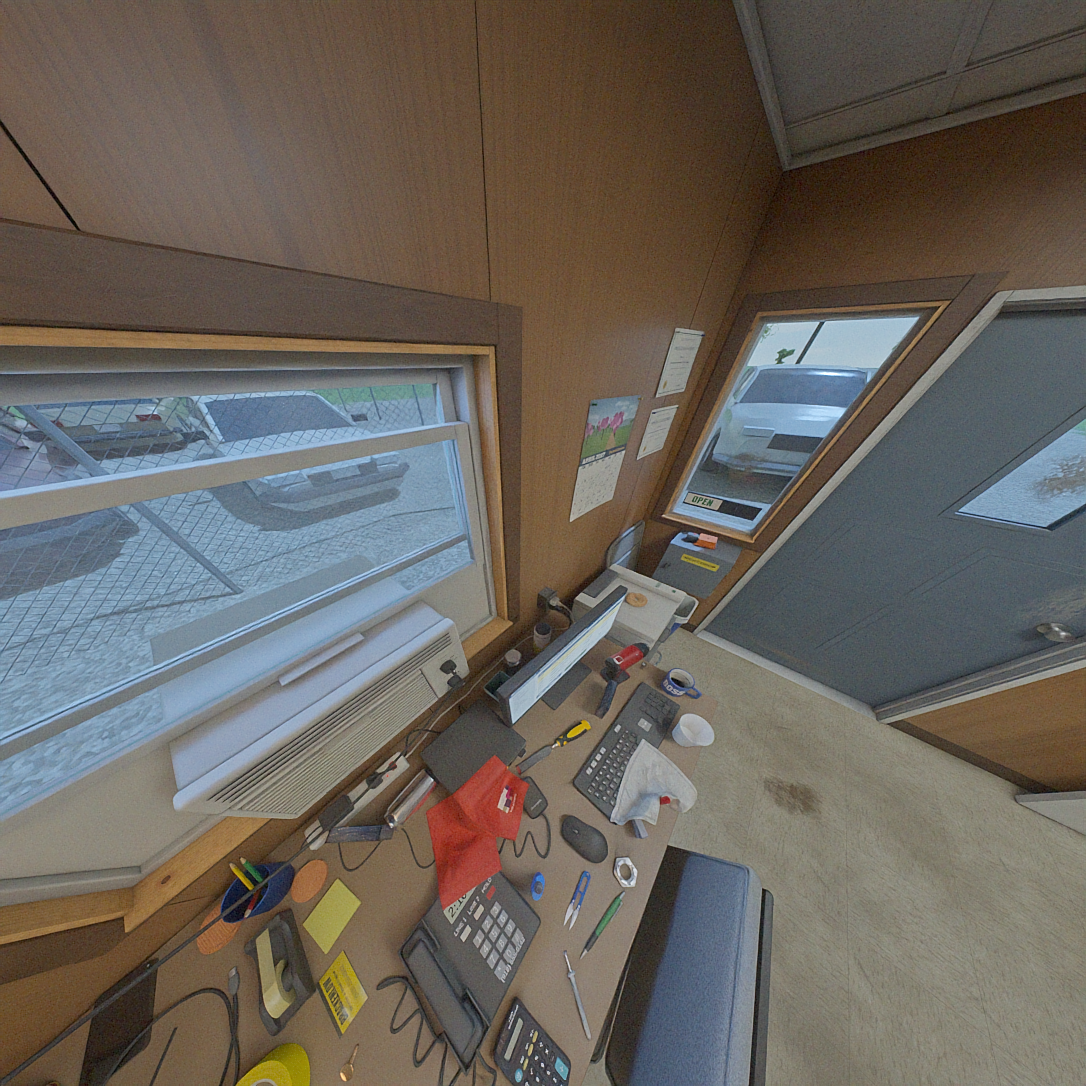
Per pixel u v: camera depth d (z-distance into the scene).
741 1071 0.406
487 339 0.411
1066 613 0.995
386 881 0.637
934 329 0.811
